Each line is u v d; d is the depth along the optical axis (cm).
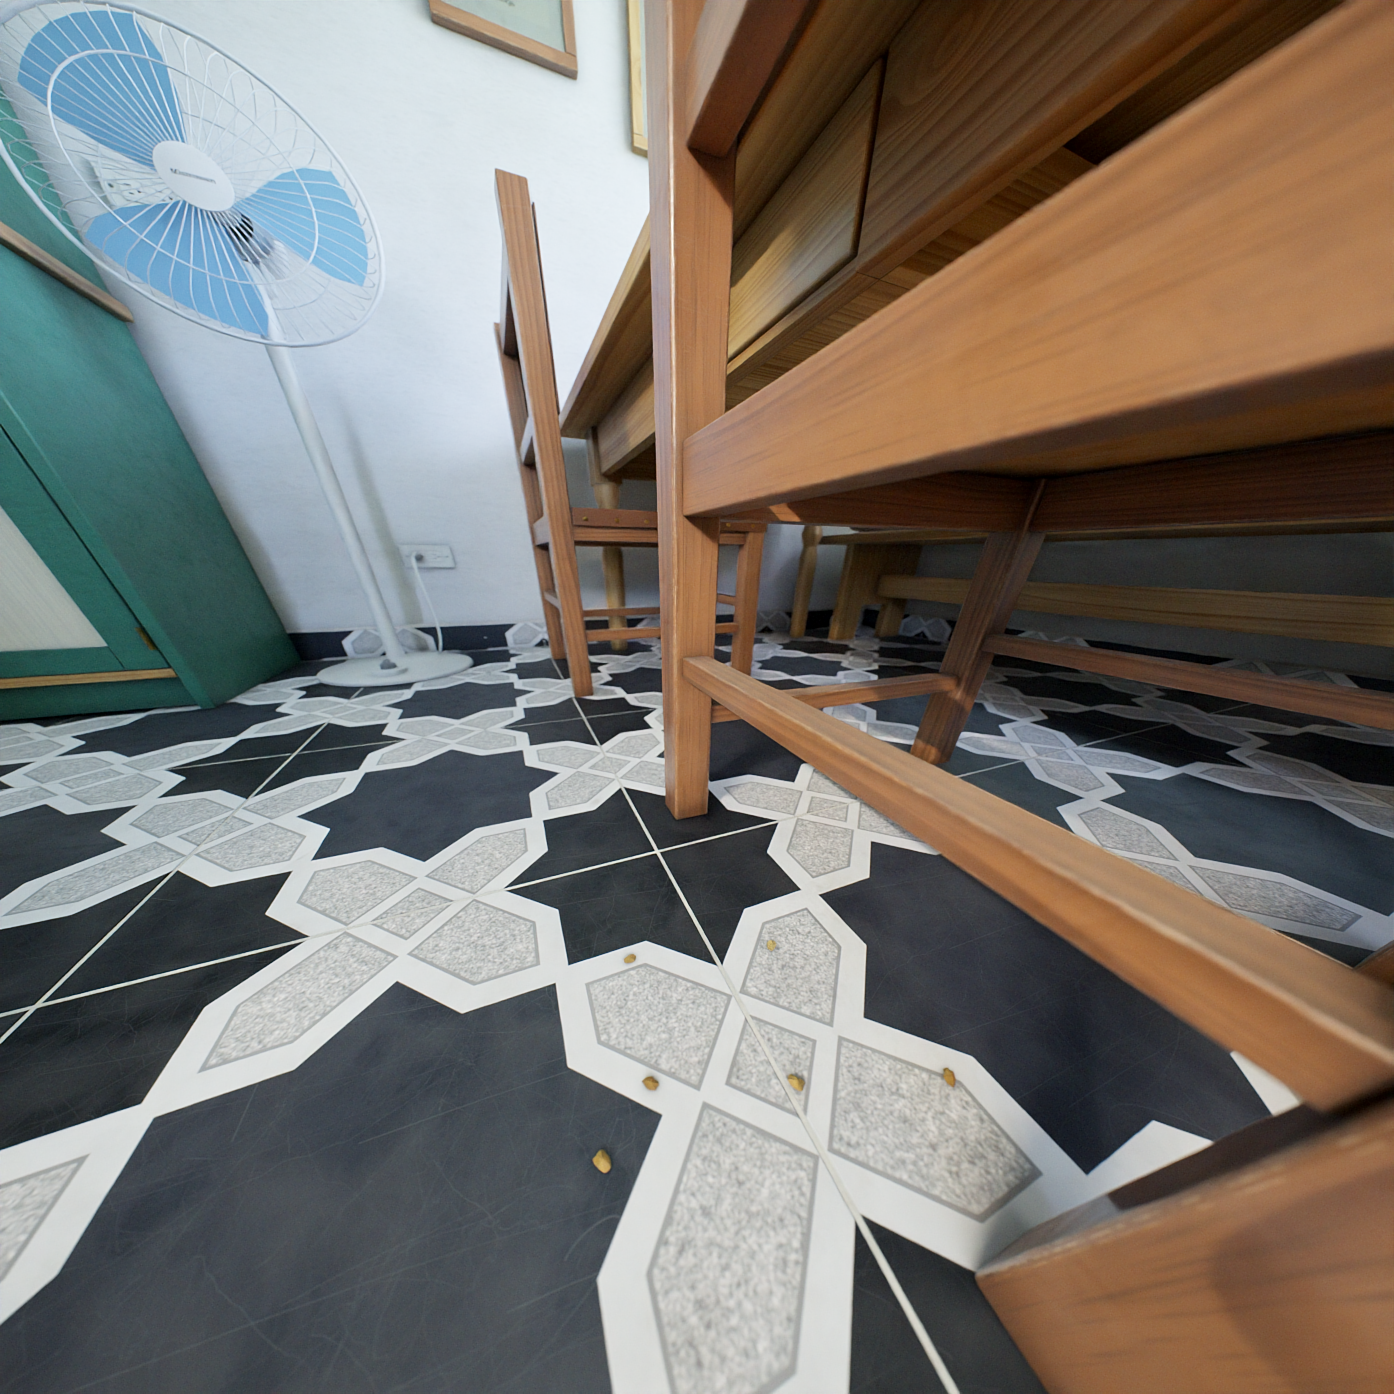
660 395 27.8
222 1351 15.1
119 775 54.5
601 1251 17.3
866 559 137.2
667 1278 16.7
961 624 50.3
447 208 85.0
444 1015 26.2
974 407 11.1
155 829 43.7
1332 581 76.5
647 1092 22.5
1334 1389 8.0
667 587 33.8
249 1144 20.4
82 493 61.8
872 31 24.7
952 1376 14.7
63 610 66.0
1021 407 10.2
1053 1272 13.2
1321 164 6.2
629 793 51.1
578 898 35.3
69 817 45.6
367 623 115.2
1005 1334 15.5
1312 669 79.8
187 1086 22.6
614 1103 22.0
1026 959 30.2
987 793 15.2
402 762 58.4
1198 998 9.3
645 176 92.8
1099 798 50.9
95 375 68.5
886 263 29.4
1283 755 62.7
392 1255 17.2
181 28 55.2
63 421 61.3
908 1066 23.8
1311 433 25.2
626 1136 20.8
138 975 28.5
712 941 31.4
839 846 42.0
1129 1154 20.3
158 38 66.2
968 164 22.8
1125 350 8.4
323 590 108.2
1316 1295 8.0
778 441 18.7
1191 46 16.9
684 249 23.1
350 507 102.1
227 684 83.1
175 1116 21.4
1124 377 8.5
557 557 71.7
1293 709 29.8
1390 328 6.0
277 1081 22.8
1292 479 28.1
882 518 36.7
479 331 95.3
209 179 59.1
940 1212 18.4
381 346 91.0
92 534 62.6
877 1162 20.0
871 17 24.0
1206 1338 9.8
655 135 22.0
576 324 100.7
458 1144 20.4
